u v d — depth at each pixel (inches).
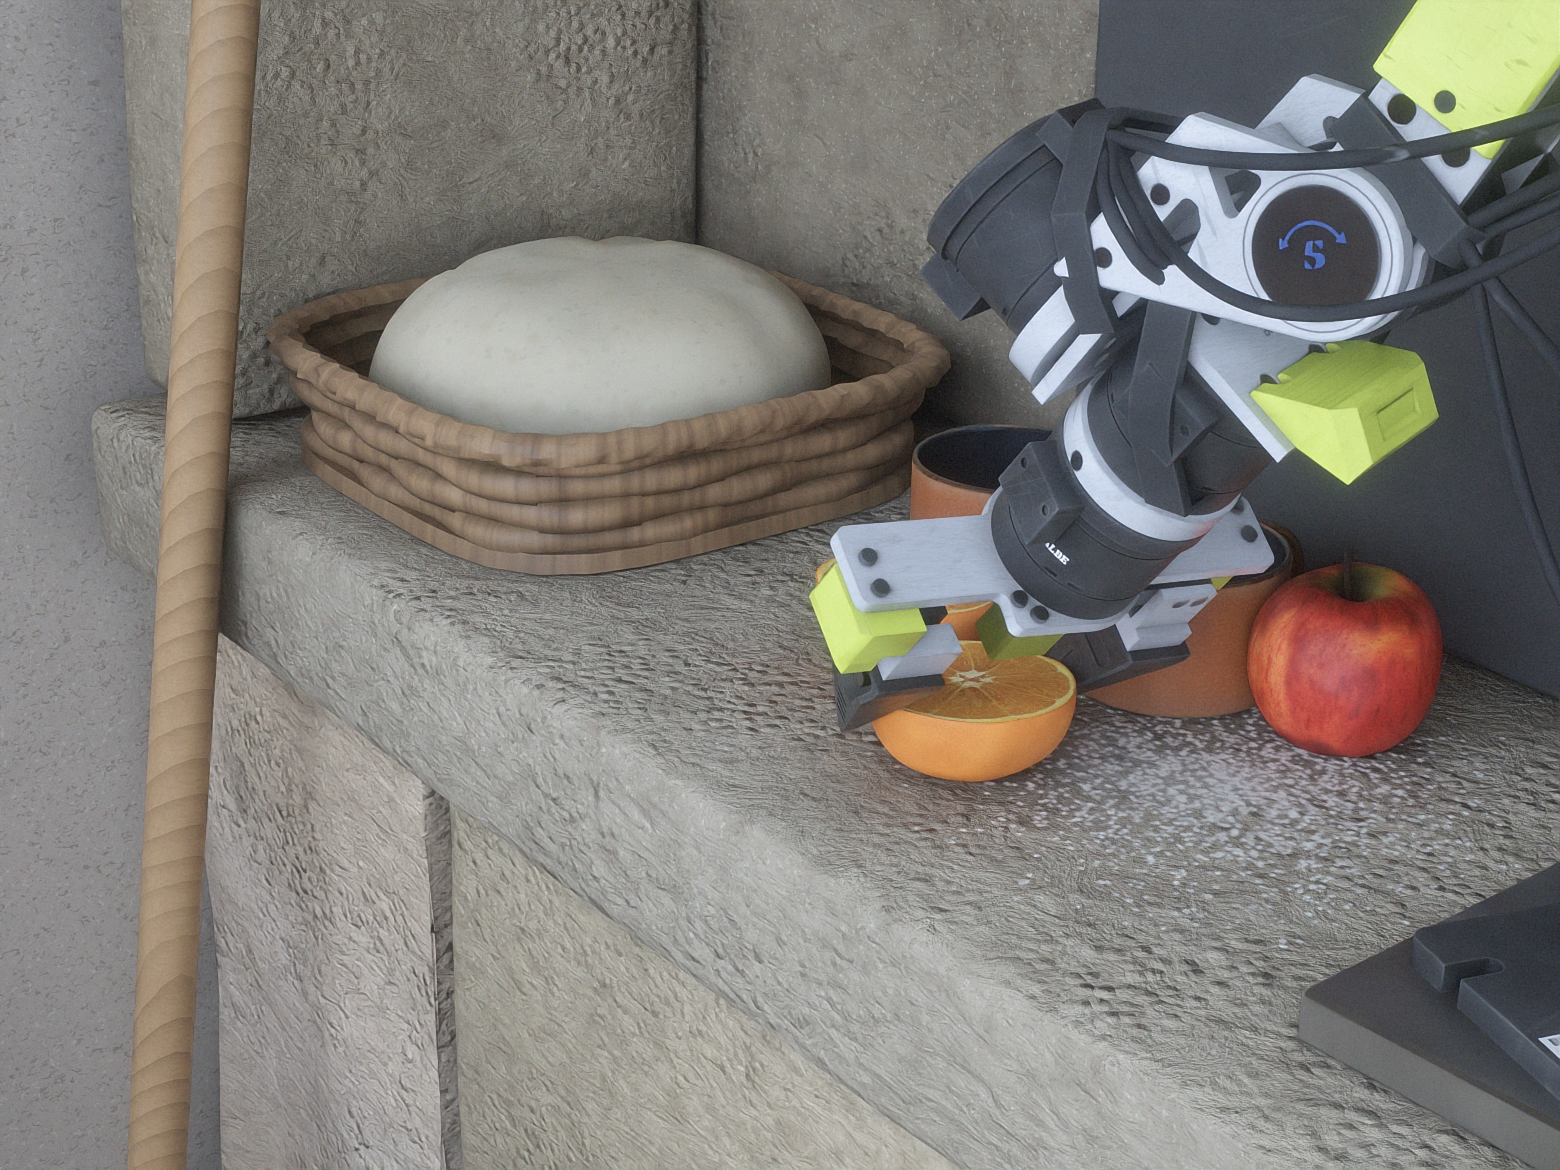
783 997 32.59
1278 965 29.35
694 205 51.14
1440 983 27.51
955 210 29.09
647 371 40.99
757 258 50.46
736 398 41.33
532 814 36.93
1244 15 37.55
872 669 31.18
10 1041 52.41
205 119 40.57
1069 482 29.66
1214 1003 28.57
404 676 39.38
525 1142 43.30
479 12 46.66
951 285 30.22
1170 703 35.32
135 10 45.15
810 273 49.17
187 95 40.73
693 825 33.42
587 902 36.43
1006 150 28.81
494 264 44.15
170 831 44.25
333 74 45.24
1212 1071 27.27
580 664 36.99
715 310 42.15
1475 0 24.59
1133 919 30.30
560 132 48.59
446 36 46.40
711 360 41.33
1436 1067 26.29
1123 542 29.67
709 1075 37.90
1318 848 32.03
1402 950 28.36
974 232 29.10
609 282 42.68
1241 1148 26.26
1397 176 25.59
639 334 41.32
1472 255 25.33
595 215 49.68
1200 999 28.65
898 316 45.63
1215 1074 27.21
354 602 40.25
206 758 44.23
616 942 39.28
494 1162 44.48
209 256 41.23
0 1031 52.19
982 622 31.21
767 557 41.04
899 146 46.17
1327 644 33.39
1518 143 25.52
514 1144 43.65
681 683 36.44
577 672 36.72
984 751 32.50
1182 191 26.80
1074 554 30.17
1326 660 33.40
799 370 42.55
